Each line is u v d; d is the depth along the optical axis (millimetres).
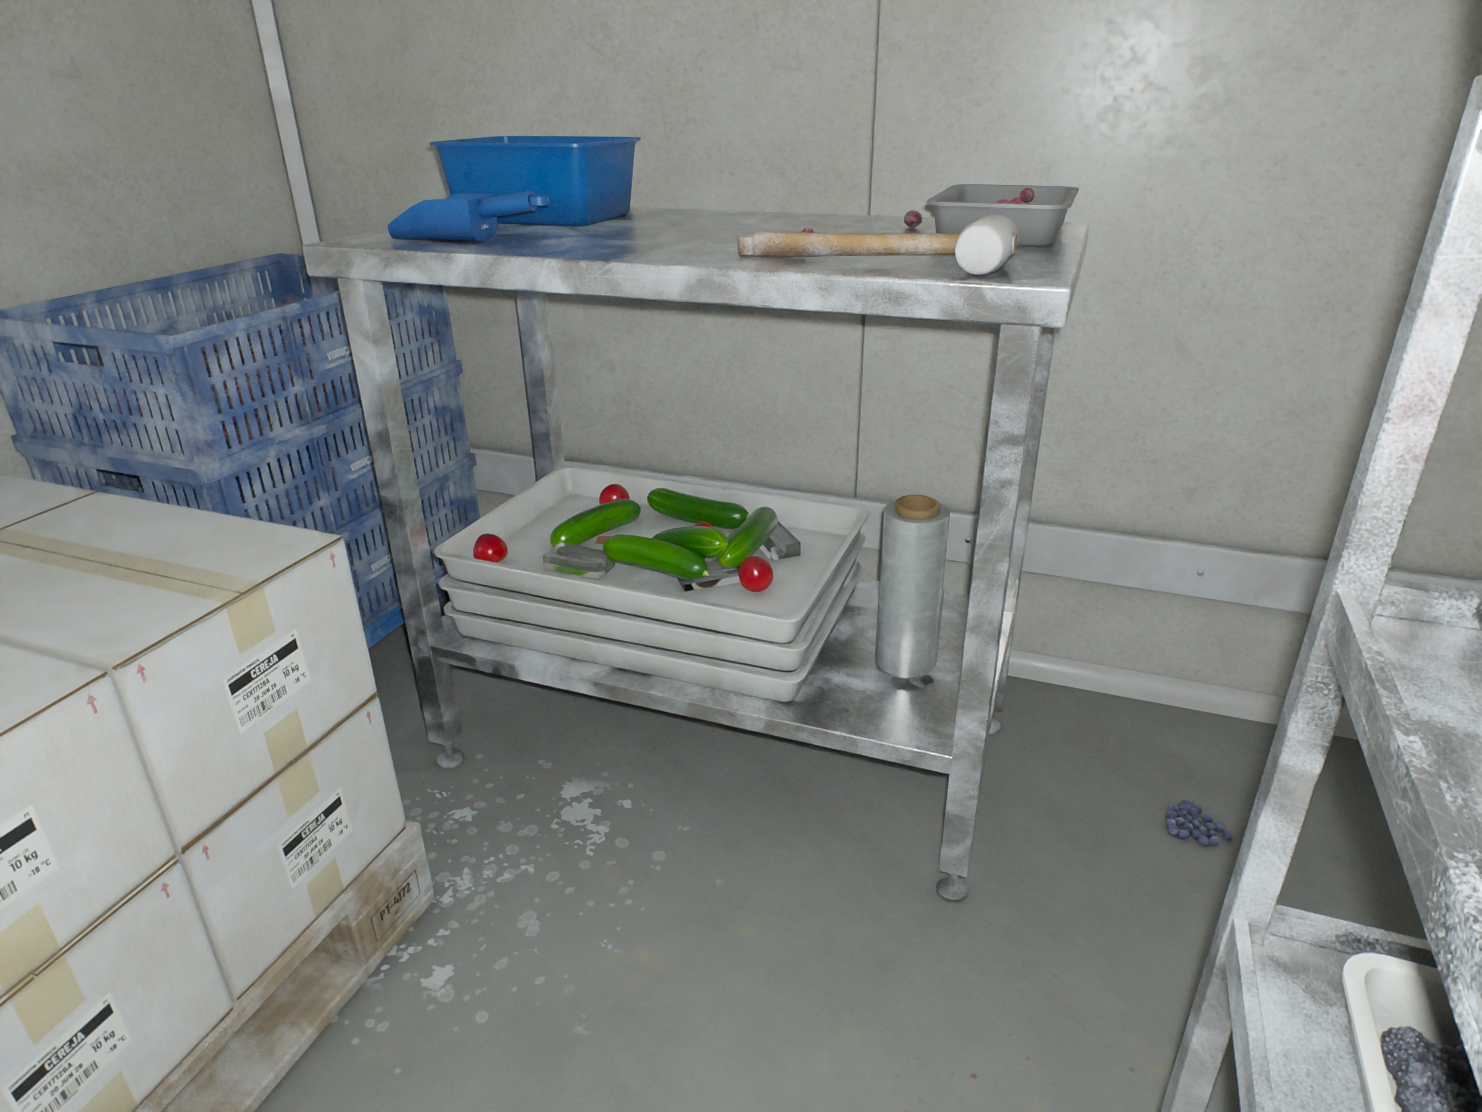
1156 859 1395
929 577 1297
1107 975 1215
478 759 1618
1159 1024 1151
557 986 1208
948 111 1483
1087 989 1196
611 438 1966
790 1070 1102
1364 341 1418
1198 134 1380
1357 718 464
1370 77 1284
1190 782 1547
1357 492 514
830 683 1377
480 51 1709
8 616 910
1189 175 1406
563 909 1321
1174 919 1295
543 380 1683
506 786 1555
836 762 1602
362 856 1188
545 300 1647
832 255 1056
